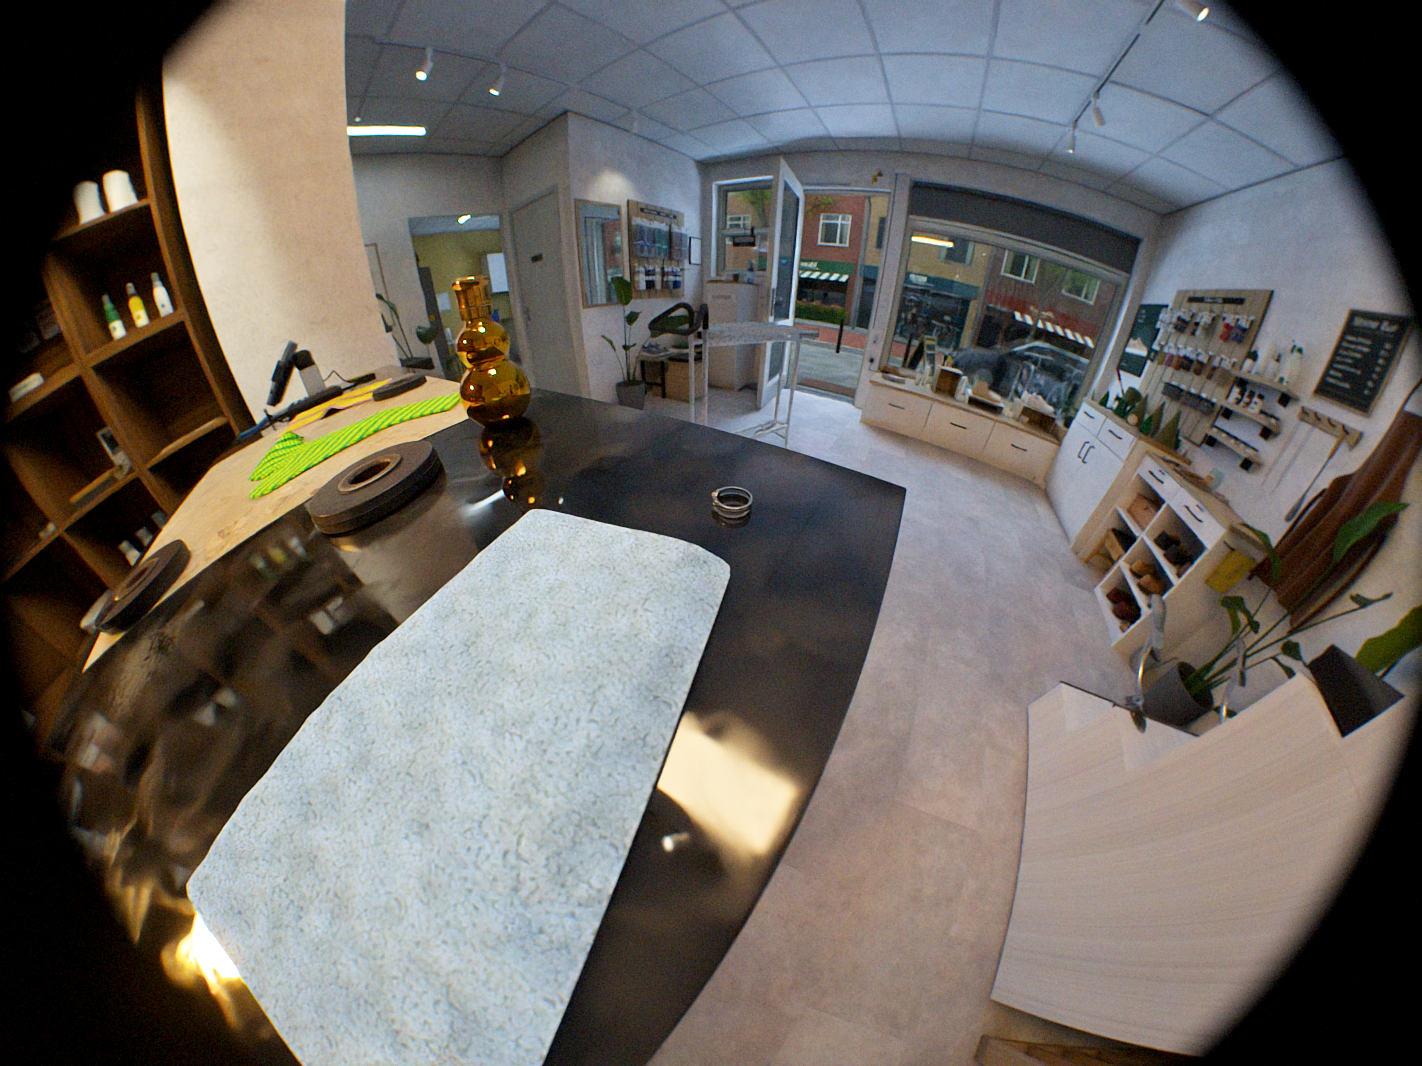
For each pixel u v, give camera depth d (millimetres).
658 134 1890
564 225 1985
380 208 1292
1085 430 1657
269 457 199
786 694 88
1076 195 1198
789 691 88
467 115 1056
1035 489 2226
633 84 1154
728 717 82
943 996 261
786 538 143
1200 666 594
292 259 395
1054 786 546
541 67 832
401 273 1712
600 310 2577
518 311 2822
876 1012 269
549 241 2146
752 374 3905
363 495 136
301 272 437
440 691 68
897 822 662
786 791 66
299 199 319
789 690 89
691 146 2159
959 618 1236
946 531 1724
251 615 76
